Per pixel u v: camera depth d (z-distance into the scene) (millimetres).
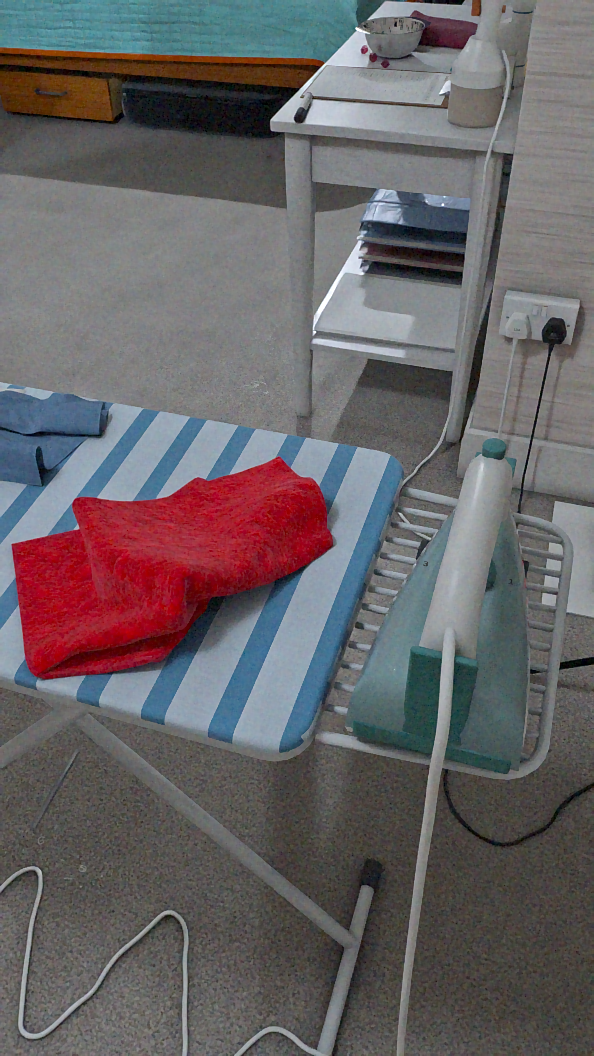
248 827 1448
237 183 3407
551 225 1639
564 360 1817
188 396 2359
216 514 719
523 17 1776
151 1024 1234
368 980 1271
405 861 1400
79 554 700
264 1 3316
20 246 3044
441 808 1466
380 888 1369
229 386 2390
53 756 1555
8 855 1422
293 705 595
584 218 1611
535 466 1998
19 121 3977
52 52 3673
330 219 3151
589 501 2017
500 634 559
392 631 570
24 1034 1222
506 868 1388
